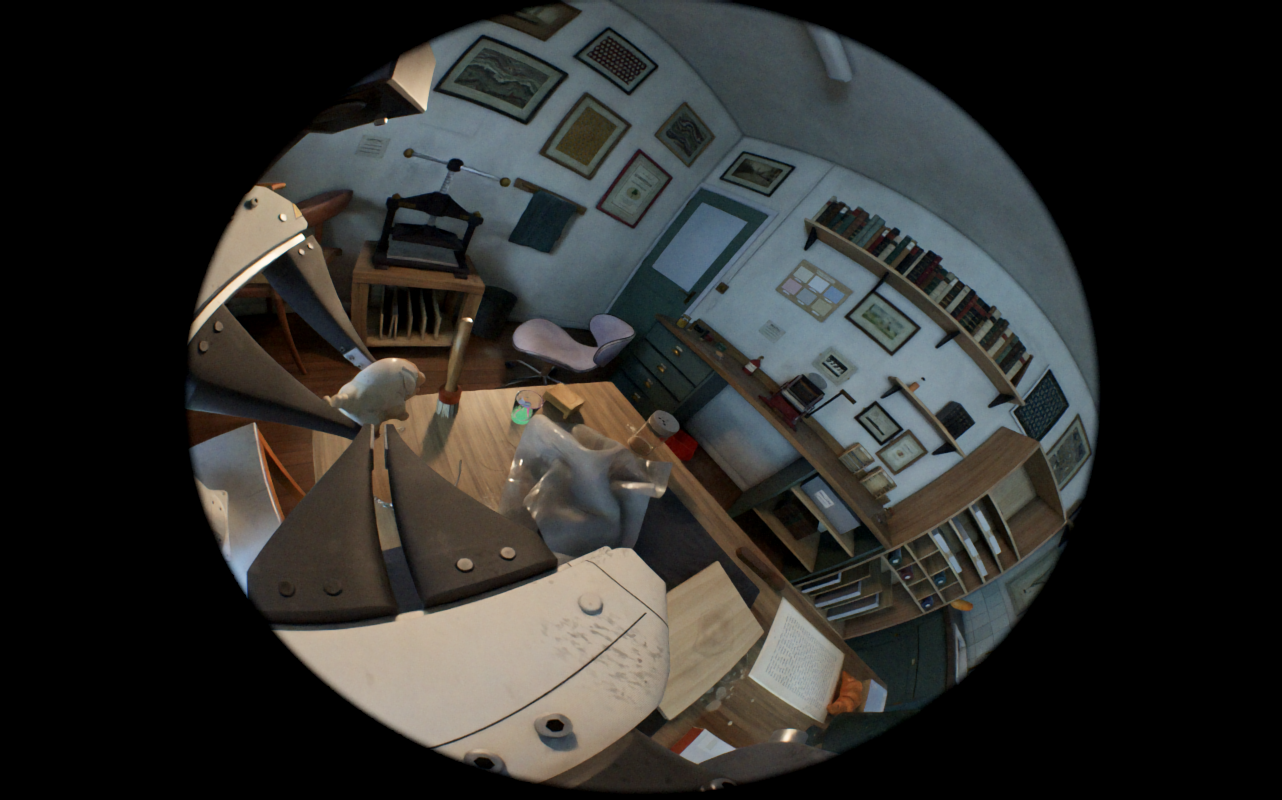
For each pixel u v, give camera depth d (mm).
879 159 925
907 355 1333
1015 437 729
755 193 1755
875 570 1317
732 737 144
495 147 1014
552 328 1597
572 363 1482
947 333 1135
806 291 1679
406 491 65
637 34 546
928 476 1267
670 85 1022
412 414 342
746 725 166
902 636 805
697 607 329
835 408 1669
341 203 553
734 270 1994
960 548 1010
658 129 1362
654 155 1568
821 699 219
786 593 442
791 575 1446
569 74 750
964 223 800
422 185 964
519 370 1817
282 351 749
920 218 1064
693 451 2125
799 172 1496
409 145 709
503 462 380
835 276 1548
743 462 2133
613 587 57
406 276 928
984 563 713
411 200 793
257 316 666
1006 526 594
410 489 67
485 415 425
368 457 71
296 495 327
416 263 977
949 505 923
